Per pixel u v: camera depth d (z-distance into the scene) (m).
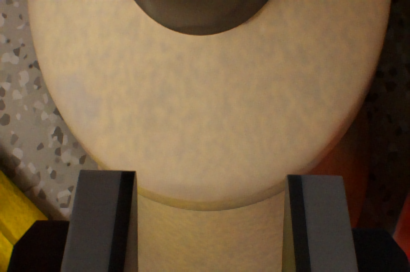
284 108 0.199
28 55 0.340
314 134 0.202
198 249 0.268
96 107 0.203
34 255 0.131
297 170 0.204
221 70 0.195
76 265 0.122
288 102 0.199
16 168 0.333
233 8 0.183
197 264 0.276
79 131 0.206
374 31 0.205
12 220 0.325
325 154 0.208
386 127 0.329
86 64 0.202
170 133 0.199
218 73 0.195
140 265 0.302
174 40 0.193
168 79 0.196
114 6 0.197
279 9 0.194
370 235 0.136
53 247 0.133
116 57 0.199
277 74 0.197
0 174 0.327
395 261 0.132
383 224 0.323
